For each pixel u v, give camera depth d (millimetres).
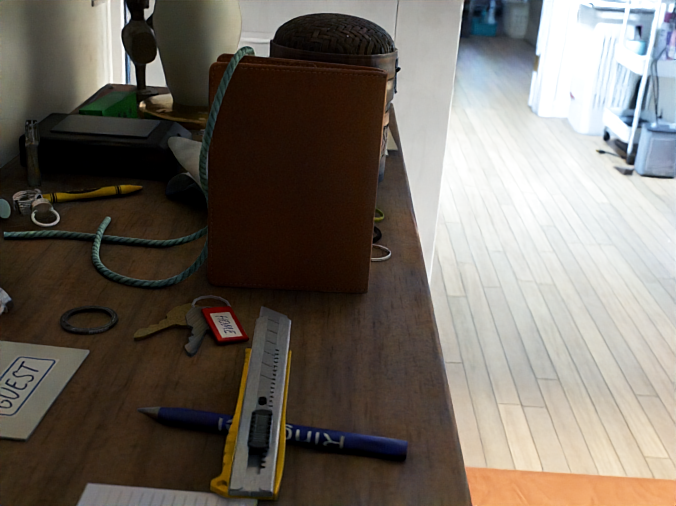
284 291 599
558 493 1686
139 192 766
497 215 3165
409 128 1347
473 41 6995
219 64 539
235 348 521
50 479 398
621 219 3216
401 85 1319
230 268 593
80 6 1106
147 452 421
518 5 7533
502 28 7829
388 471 420
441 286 2556
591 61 4229
